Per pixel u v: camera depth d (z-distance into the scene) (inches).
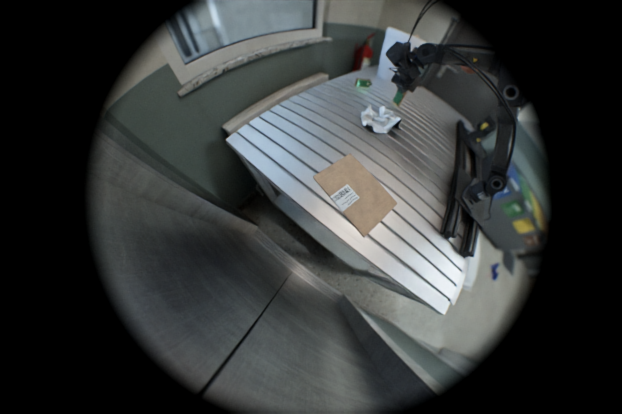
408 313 35.01
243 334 7.05
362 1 17.22
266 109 23.93
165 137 13.33
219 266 13.25
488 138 32.02
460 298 35.99
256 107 22.84
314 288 36.53
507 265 40.49
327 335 14.36
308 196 13.87
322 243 34.48
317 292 34.32
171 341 2.94
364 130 18.40
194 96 13.55
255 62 17.14
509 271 38.93
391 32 16.54
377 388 6.46
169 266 6.95
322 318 19.31
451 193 15.06
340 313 27.65
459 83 29.38
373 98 22.22
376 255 12.14
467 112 34.59
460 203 13.09
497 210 34.51
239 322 7.97
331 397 4.56
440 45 6.79
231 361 4.32
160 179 10.22
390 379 7.63
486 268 40.66
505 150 7.31
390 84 26.49
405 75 12.40
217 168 26.44
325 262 41.12
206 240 15.67
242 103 21.54
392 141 17.90
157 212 10.01
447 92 35.25
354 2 16.68
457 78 28.61
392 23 25.44
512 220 29.86
